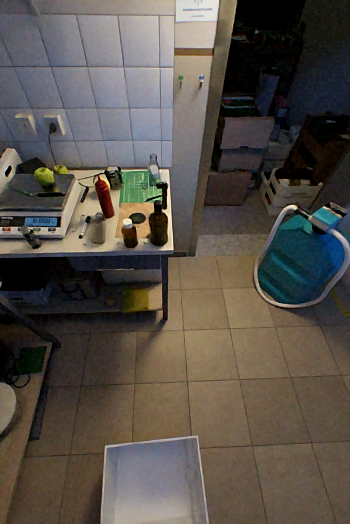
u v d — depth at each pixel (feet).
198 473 3.441
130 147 4.036
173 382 4.754
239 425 4.340
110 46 2.968
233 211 7.804
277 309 5.731
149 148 4.063
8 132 3.760
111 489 3.541
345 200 5.174
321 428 4.330
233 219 7.578
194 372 4.864
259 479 3.906
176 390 4.664
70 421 4.340
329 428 4.332
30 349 4.541
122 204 3.708
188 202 5.070
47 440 4.171
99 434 4.232
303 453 4.114
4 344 4.498
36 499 3.730
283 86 10.747
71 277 4.429
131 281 5.248
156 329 5.392
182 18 2.786
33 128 3.589
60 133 3.660
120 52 3.019
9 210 3.249
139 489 3.806
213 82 3.303
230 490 3.822
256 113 6.867
